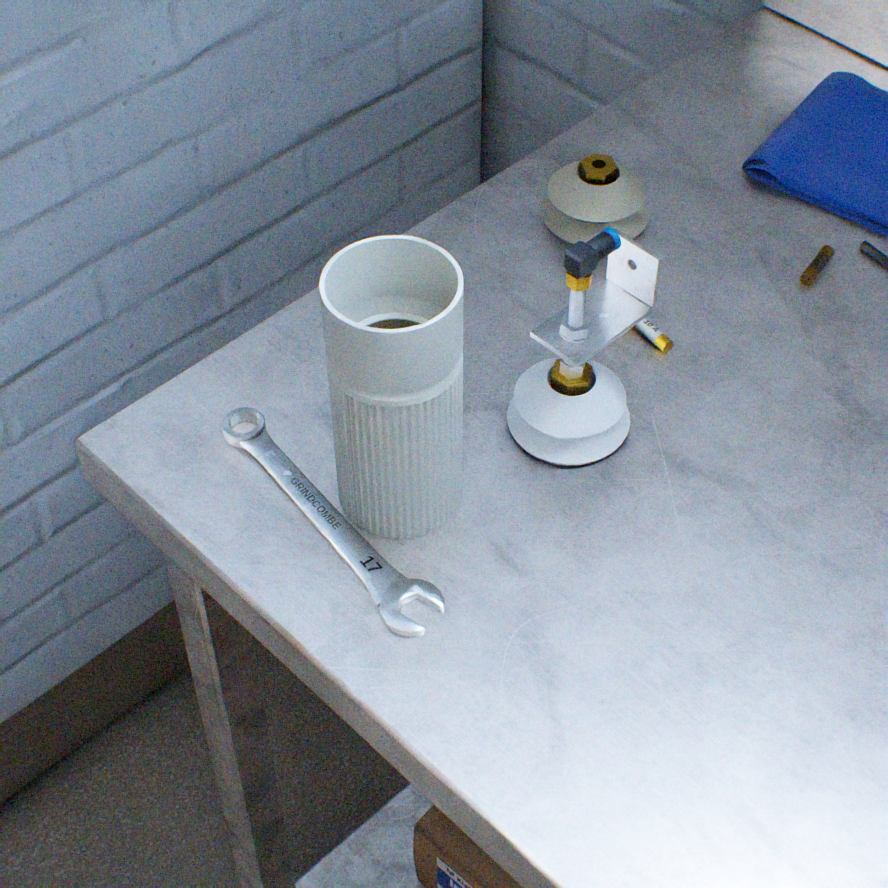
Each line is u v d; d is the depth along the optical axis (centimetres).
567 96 165.7
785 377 105.0
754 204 117.4
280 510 97.3
